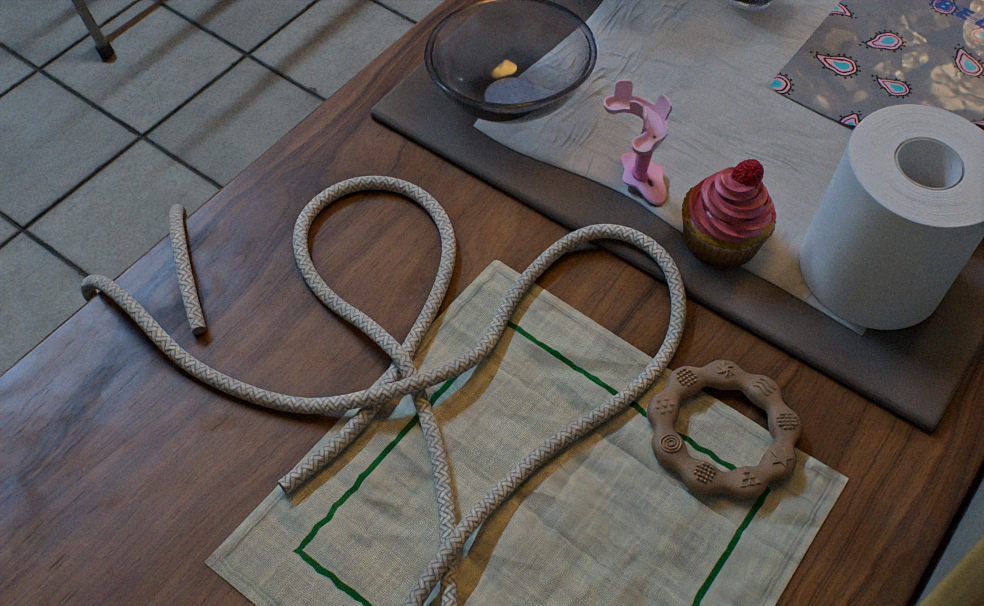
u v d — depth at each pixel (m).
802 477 0.738
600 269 0.829
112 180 1.856
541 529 0.709
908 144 0.743
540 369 0.777
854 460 0.747
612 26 0.966
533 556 0.699
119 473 0.721
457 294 0.811
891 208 0.708
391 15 2.110
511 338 0.790
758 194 0.787
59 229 1.794
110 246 1.779
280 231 0.837
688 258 0.827
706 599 0.688
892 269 0.743
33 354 0.769
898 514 0.726
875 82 0.938
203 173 1.873
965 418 0.769
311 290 0.808
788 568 0.701
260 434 0.741
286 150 0.883
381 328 0.769
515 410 0.758
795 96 0.924
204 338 0.781
